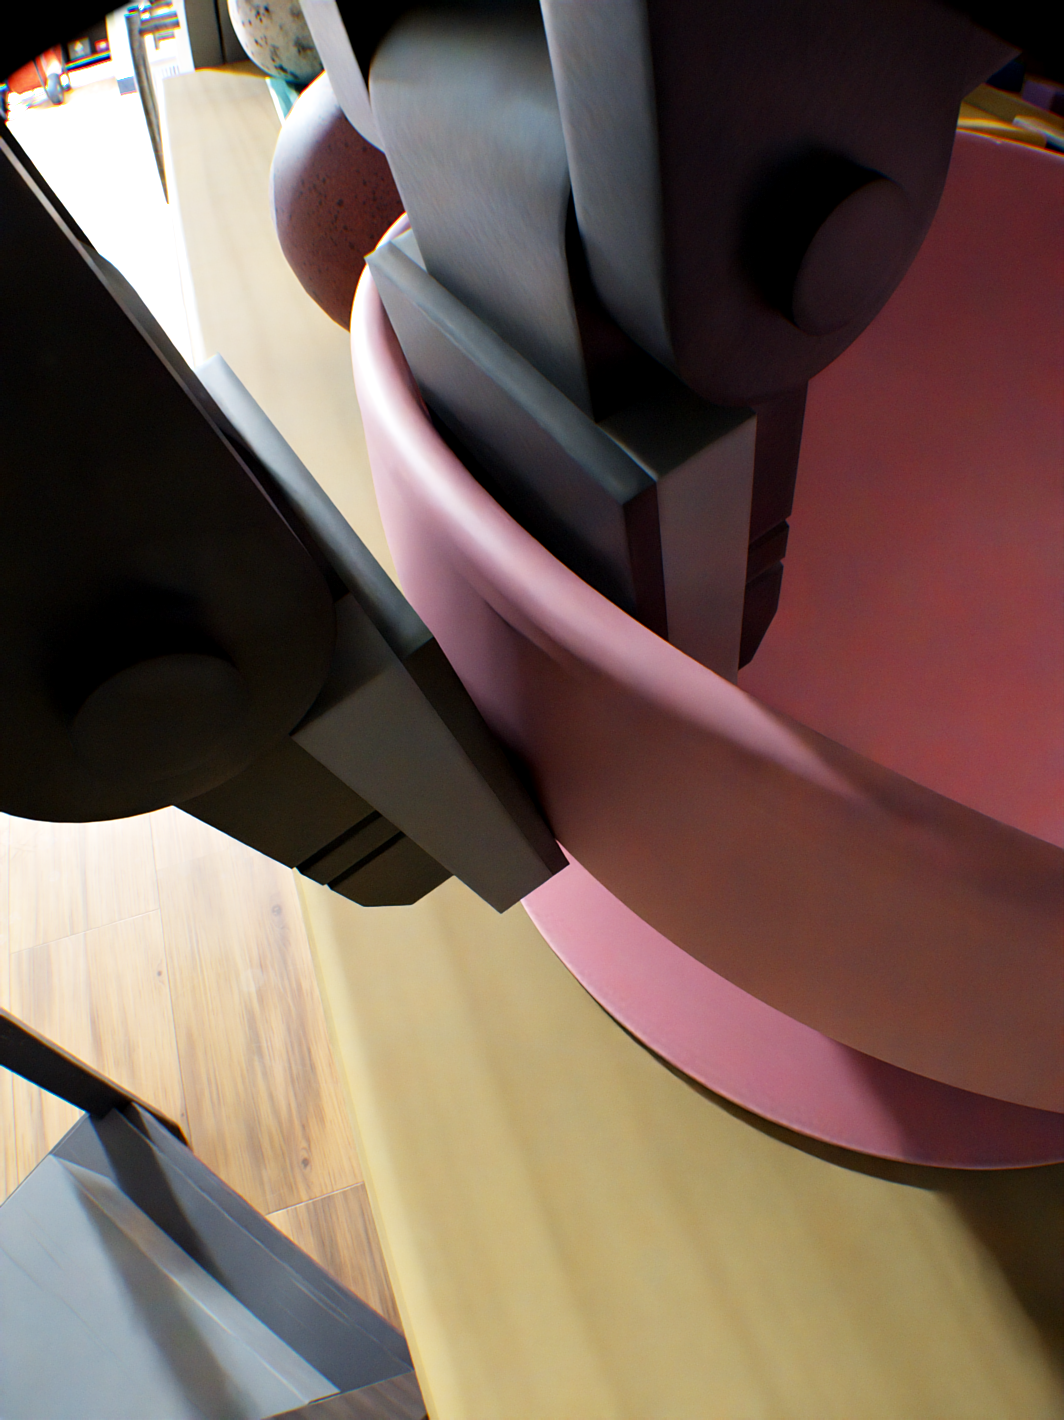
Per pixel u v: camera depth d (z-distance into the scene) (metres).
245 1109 0.826
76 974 0.906
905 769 0.090
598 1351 0.066
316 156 0.112
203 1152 0.800
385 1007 0.084
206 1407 0.475
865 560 0.111
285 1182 0.787
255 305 0.176
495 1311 0.068
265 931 0.941
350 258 0.120
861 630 0.103
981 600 0.107
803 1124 0.076
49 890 0.967
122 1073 0.843
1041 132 0.199
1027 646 0.102
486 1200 0.073
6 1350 0.485
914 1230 0.072
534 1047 0.081
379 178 0.110
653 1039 0.081
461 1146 0.076
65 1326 0.497
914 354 0.112
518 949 0.087
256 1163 0.796
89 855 0.996
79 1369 0.483
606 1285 0.069
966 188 0.096
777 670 0.099
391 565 0.123
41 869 0.983
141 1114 0.692
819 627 0.103
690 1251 0.071
